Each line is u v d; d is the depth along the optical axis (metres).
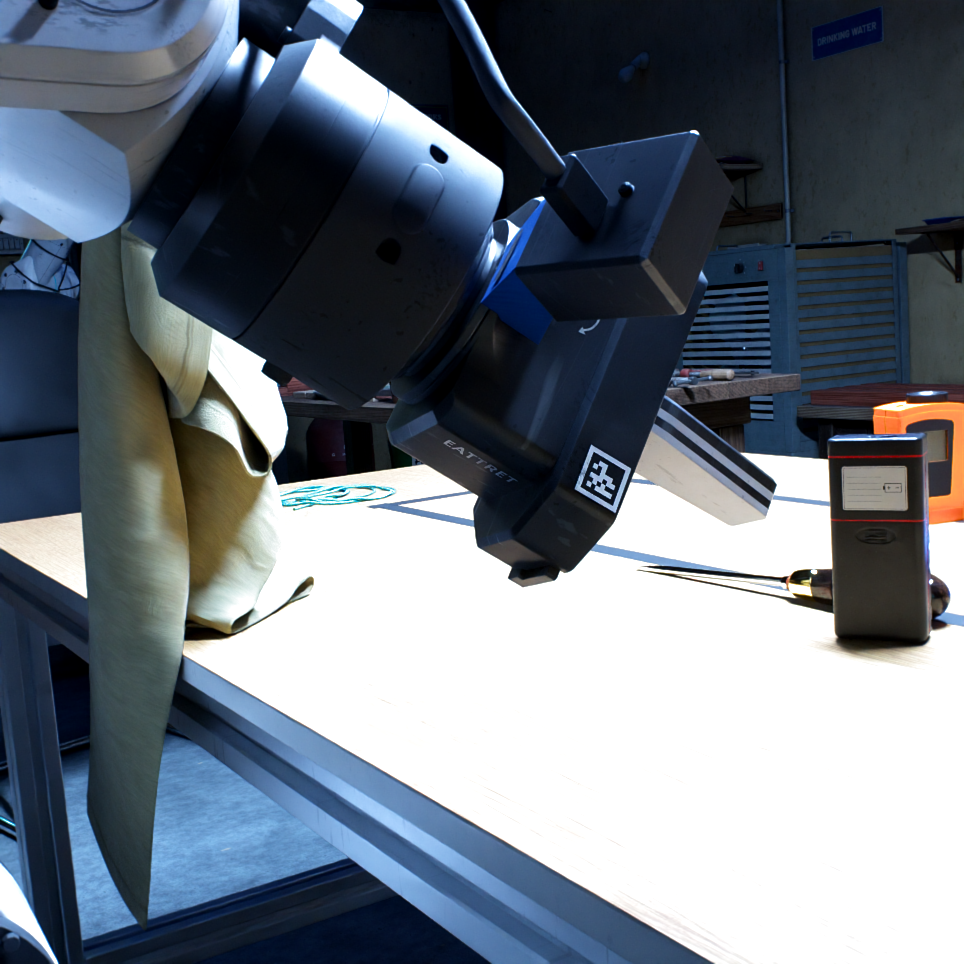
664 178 0.313
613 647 0.732
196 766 2.747
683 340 0.405
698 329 4.482
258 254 0.344
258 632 0.830
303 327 0.358
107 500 0.785
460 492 1.414
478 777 0.542
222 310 0.360
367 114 0.351
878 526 0.692
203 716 0.821
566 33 5.964
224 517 0.839
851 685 0.631
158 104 0.332
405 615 0.848
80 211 0.366
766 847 0.453
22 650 1.406
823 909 0.405
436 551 1.071
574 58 5.935
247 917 1.559
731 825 0.474
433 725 0.615
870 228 4.555
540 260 0.325
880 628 0.700
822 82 4.661
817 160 4.729
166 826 2.423
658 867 0.444
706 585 0.873
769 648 0.707
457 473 0.402
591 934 0.432
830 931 0.391
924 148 4.311
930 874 0.424
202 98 0.343
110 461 0.783
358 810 0.640
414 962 1.845
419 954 1.867
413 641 0.778
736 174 5.107
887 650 0.687
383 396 2.800
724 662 0.686
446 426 0.373
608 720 0.604
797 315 4.135
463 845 0.503
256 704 0.686
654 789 0.515
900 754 0.534
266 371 0.388
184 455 0.838
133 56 0.308
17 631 1.402
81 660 3.734
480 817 0.499
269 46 0.380
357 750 0.587
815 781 0.511
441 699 0.656
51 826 1.428
